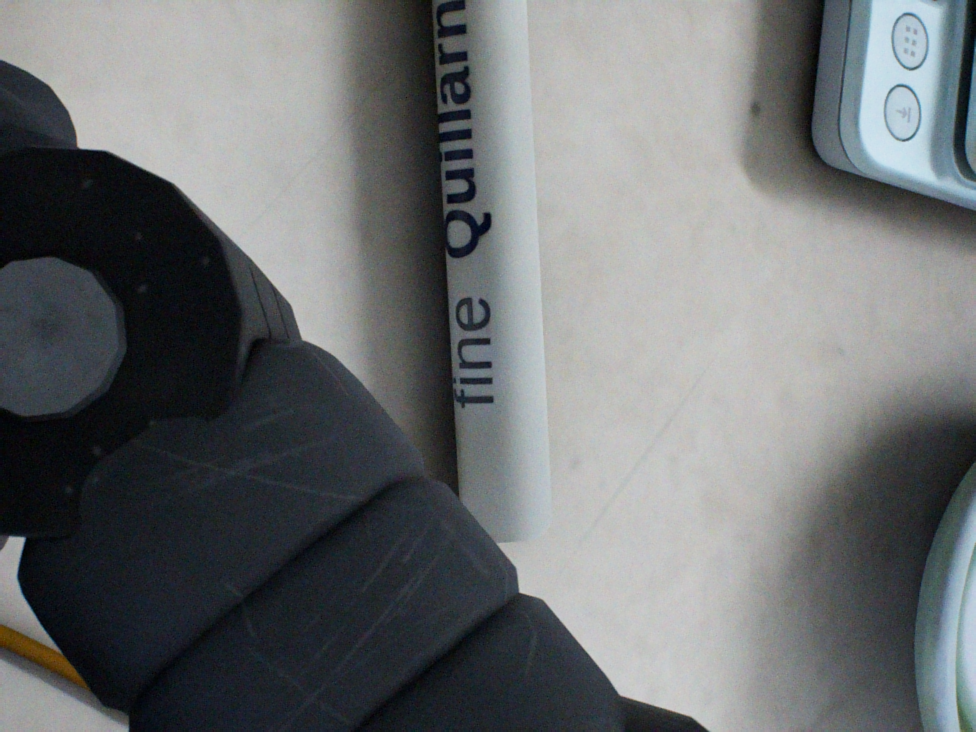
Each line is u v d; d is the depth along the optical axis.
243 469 0.061
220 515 0.060
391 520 0.061
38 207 0.063
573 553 0.230
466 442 0.208
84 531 0.061
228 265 0.062
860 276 0.268
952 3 0.259
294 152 0.200
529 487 0.207
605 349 0.233
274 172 0.198
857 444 0.269
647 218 0.238
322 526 0.061
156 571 0.060
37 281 0.062
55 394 0.061
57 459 0.061
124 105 0.186
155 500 0.060
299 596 0.060
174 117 0.190
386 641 0.060
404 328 0.211
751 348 0.252
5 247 0.062
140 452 0.061
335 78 0.204
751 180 0.251
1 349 0.061
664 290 0.240
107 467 0.061
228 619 0.060
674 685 0.244
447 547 0.062
